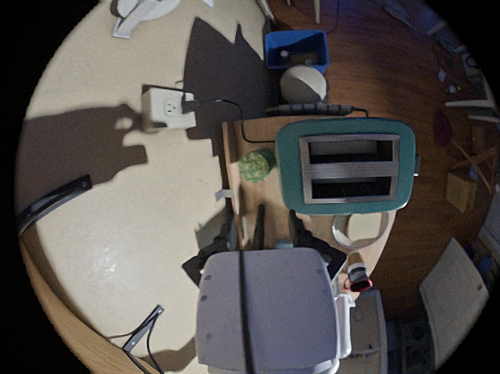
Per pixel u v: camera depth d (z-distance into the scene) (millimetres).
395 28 437
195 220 357
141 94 176
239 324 66
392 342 1158
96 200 129
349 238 416
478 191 522
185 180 320
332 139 205
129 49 111
